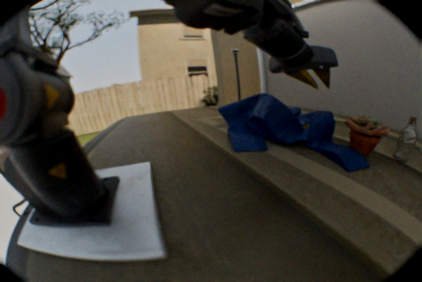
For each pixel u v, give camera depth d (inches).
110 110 133.35
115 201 4.41
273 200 4.48
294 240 2.68
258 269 1.99
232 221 3.80
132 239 2.83
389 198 2.58
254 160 7.52
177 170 7.11
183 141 11.36
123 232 3.05
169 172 6.96
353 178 4.60
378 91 12.15
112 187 5.00
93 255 2.00
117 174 6.31
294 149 8.37
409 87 5.83
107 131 18.15
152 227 3.34
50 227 2.51
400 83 7.23
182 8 3.02
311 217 3.34
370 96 14.10
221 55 59.79
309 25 15.74
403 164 3.97
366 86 13.98
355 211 2.90
